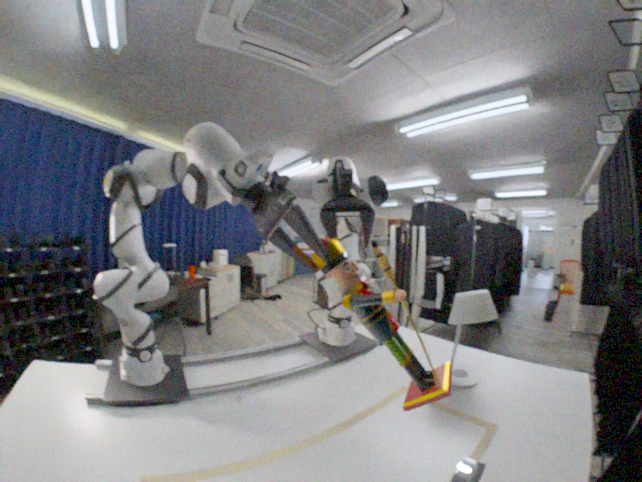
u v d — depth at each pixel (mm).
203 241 3588
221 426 501
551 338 1796
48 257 1218
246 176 374
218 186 408
